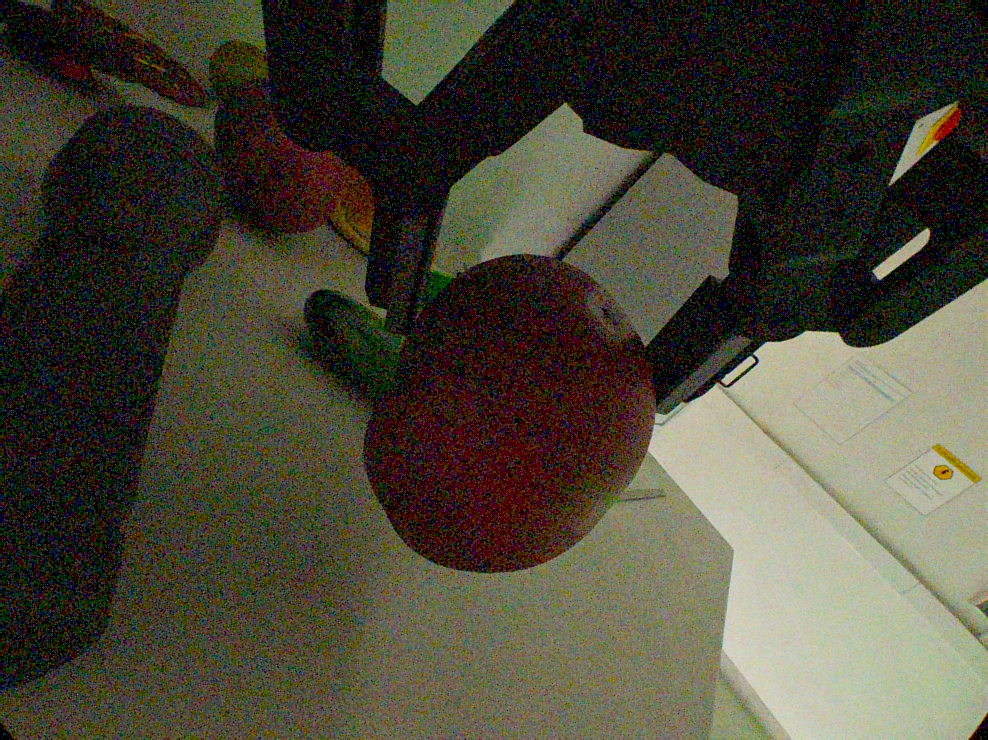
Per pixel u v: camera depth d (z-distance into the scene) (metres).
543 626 0.166
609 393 0.091
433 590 0.139
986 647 1.927
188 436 0.116
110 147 0.118
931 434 2.147
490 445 0.081
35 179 0.144
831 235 0.073
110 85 0.236
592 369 0.090
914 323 0.090
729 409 2.574
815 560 2.301
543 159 0.740
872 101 0.057
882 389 2.268
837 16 0.055
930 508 2.106
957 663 1.971
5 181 0.134
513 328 0.090
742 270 0.104
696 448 2.681
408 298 0.104
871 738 2.081
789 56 0.060
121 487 0.072
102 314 0.085
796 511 2.376
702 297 0.114
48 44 0.204
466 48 0.533
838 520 2.237
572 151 0.764
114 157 0.117
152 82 0.270
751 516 2.478
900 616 2.102
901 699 2.051
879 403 2.265
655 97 0.066
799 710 2.238
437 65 0.529
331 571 0.118
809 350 2.460
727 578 0.421
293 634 0.099
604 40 0.057
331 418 0.166
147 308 0.096
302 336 0.192
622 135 0.072
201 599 0.091
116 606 0.080
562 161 0.768
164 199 0.121
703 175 0.075
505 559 0.088
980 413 2.069
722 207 0.788
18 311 0.079
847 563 2.233
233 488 0.115
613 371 0.094
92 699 0.070
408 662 0.115
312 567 0.115
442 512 0.081
